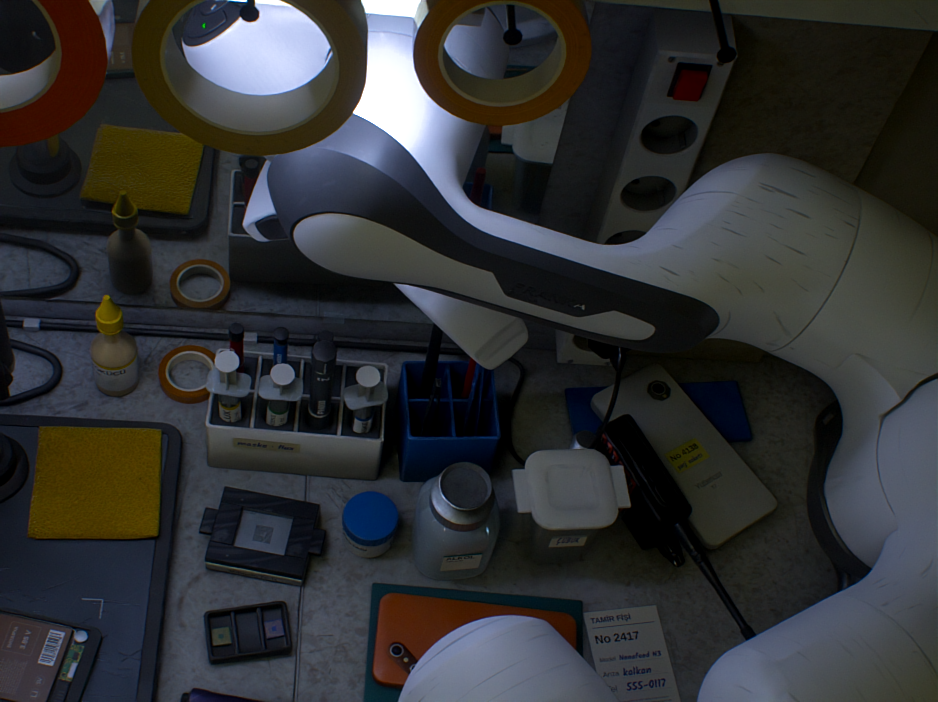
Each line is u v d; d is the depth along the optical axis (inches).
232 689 42.40
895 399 33.14
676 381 50.46
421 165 29.67
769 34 38.36
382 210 29.26
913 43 38.70
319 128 25.67
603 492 43.66
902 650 29.34
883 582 31.16
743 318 32.53
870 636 29.53
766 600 46.18
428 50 24.93
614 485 43.92
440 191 29.92
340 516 45.94
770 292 32.14
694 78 36.95
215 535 44.19
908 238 33.00
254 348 49.03
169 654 42.75
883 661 29.11
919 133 42.27
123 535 43.74
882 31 38.33
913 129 42.13
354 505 44.69
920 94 40.95
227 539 44.17
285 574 43.84
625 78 39.62
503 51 32.34
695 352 50.66
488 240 30.21
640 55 38.69
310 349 49.29
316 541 44.50
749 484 47.79
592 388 49.57
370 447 45.01
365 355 49.44
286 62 32.17
